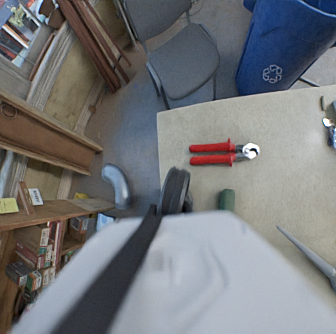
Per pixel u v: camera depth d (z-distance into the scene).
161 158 0.355
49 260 0.579
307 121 0.303
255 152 0.305
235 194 0.313
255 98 0.334
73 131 1.041
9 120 0.677
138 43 1.505
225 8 1.380
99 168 1.360
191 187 0.333
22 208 0.546
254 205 0.302
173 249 0.051
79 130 1.379
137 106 1.377
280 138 0.311
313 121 0.300
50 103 1.015
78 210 0.801
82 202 0.987
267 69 0.793
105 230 0.067
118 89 1.454
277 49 0.655
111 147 1.366
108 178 1.156
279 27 0.573
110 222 1.198
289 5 0.473
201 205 0.323
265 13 0.592
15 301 0.575
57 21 0.824
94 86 1.378
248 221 0.300
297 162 0.296
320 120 0.297
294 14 0.479
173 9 0.769
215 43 0.800
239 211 0.307
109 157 1.355
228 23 1.344
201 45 0.809
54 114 1.077
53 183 1.202
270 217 0.292
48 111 1.018
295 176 0.293
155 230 0.060
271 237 0.286
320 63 1.116
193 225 0.068
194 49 0.820
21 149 0.755
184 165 0.343
